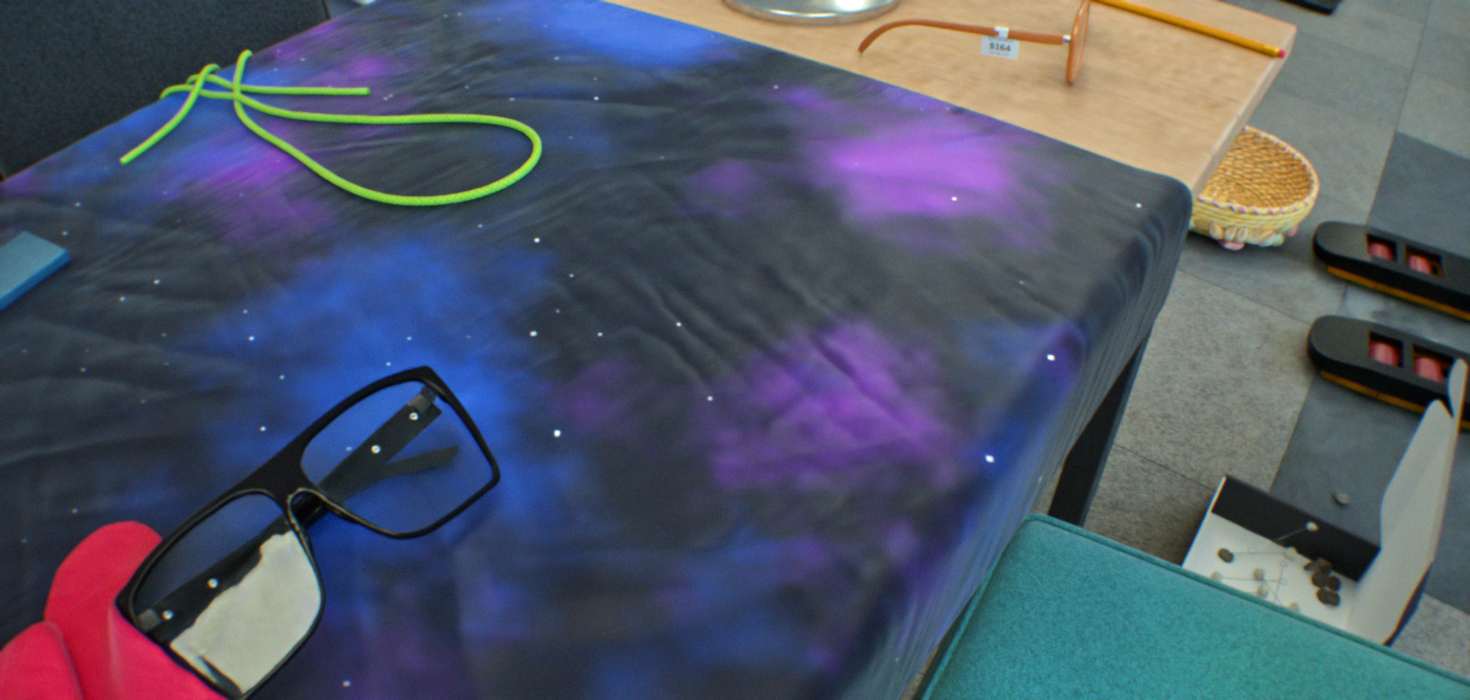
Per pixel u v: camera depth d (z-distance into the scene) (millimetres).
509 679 311
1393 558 1035
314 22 1079
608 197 522
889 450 384
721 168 543
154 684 287
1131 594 645
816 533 354
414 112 605
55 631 299
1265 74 655
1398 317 1623
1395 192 1949
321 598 315
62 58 871
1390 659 599
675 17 709
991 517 391
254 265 484
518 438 392
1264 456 1380
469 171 547
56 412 403
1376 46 2573
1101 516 1307
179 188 548
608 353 429
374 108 612
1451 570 1208
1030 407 401
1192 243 1787
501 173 544
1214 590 653
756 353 428
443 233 501
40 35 846
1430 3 2910
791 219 504
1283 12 2727
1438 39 2659
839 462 380
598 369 421
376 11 739
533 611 330
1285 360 1538
